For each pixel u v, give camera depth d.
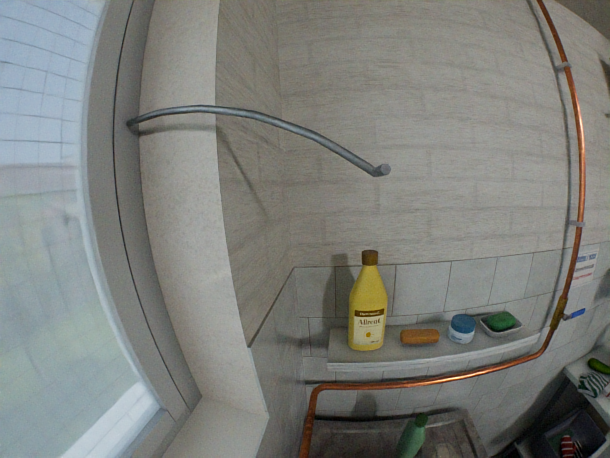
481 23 0.311
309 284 0.531
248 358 0.247
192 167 0.208
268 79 0.362
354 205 0.480
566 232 0.370
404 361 0.367
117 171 0.186
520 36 0.285
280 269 0.416
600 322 0.349
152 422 0.177
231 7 0.192
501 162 0.391
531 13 0.239
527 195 0.388
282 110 0.464
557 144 0.333
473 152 0.403
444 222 0.449
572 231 0.363
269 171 0.369
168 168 0.214
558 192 0.359
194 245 0.226
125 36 0.152
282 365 0.372
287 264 0.474
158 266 0.244
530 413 0.491
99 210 0.163
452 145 0.411
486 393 0.509
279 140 0.440
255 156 0.304
